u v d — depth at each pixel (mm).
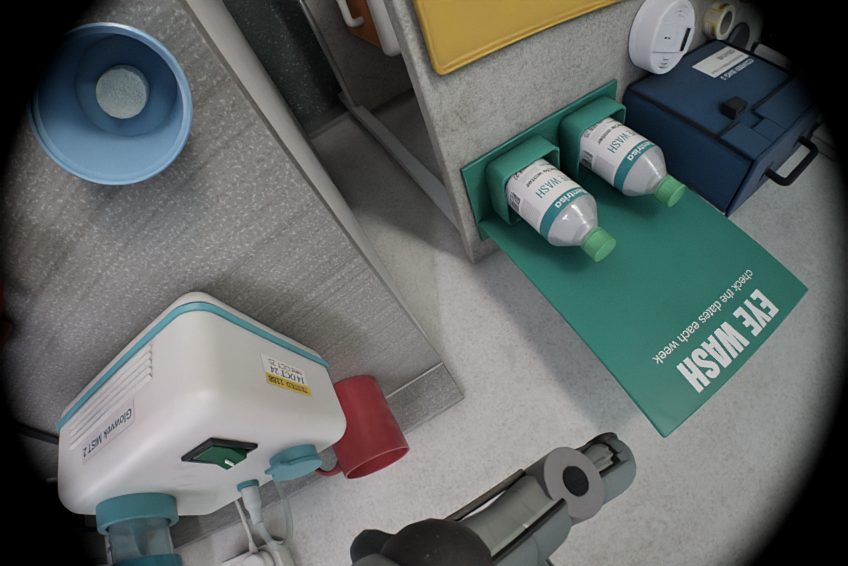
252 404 171
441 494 409
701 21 385
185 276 191
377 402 377
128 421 149
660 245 377
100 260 153
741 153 313
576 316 373
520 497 61
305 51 839
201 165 153
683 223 379
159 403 147
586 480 64
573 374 440
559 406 425
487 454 420
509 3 268
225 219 181
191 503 216
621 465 71
